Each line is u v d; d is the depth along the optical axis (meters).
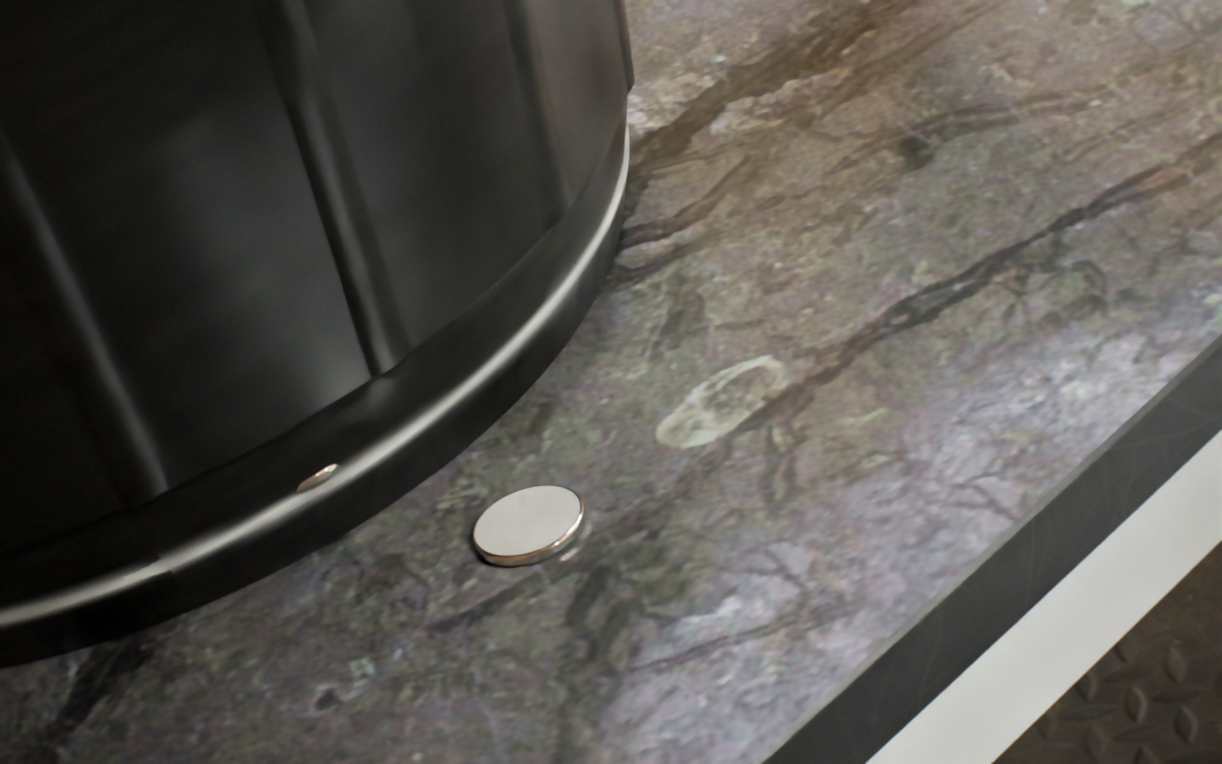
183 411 0.442
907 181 0.524
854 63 0.570
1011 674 0.455
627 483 0.468
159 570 0.462
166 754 0.442
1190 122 0.513
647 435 0.478
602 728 0.416
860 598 0.424
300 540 0.473
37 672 0.471
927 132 0.538
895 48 0.570
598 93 0.497
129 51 0.404
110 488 0.445
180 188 0.420
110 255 0.420
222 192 0.424
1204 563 1.505
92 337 0.427
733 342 0.495
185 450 0.446
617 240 0.533
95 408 0.434
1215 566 1.500
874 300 0.493
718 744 0.405
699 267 0.520
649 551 0.450
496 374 0.486
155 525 0.455
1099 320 0.468
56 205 0.412
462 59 0.450
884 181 0.527
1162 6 0.553
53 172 0.409
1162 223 0.487
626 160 0.534
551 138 0.477
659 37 0.606
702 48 0.596
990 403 0.457
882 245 0.508
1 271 0.415
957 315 0.481
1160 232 0.485
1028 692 0.459
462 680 0.436
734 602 0.432
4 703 0.467
